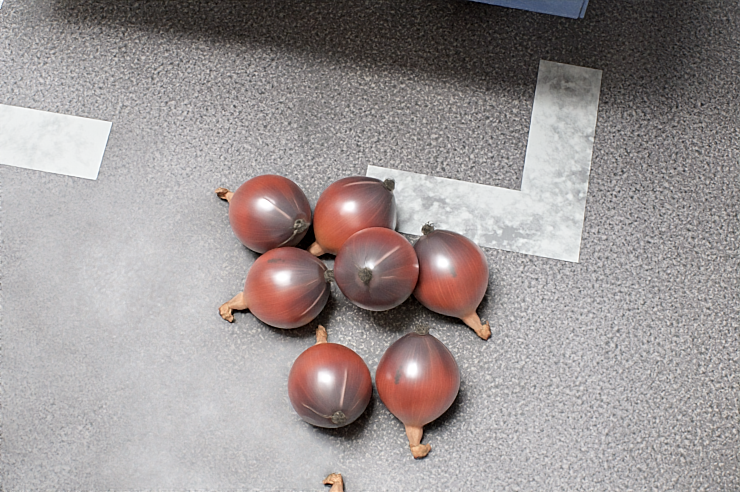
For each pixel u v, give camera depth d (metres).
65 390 1.180
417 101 1.288
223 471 1.156
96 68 1.297
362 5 1.326
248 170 1.260
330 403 1.112
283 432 1.169
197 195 1.250
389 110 1.284
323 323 1.206
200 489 1.150
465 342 1.201
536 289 1.220
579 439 1.170
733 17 1.328
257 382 1.185
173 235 1.235
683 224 1.245
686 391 1.187
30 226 1.237
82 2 1.325
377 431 1.171
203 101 1.286
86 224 1.238
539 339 1.203
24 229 1.235
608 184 1.259
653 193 1.256
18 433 1.165
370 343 1.200
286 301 1.148
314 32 1.315
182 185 1.253
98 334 1.199
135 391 1.181
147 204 1.246
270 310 1.154
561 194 1.254
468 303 1.169
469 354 1.197
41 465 1.155
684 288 1.222
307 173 1.259
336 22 1.319
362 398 1.126
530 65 1.304
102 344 1.196
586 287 1.221
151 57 1.302
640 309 1.214
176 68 1.298
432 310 1.183
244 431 1.169
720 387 1.188
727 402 1.183
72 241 1.232
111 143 1.268
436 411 1.132
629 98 1.293
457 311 1.174
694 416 1.178
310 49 1.308
